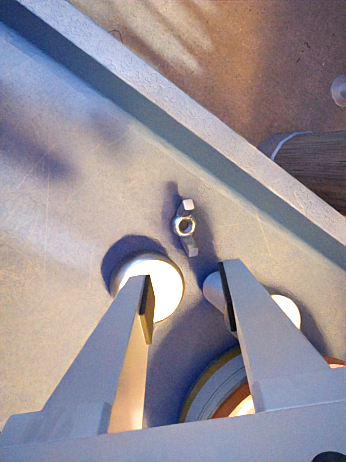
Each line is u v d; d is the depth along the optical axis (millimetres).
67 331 235
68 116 219
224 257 257
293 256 271
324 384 84
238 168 199
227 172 220
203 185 247
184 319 255
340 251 238
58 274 229
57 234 226
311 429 65
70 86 218
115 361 112
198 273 253
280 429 66
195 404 246
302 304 278
